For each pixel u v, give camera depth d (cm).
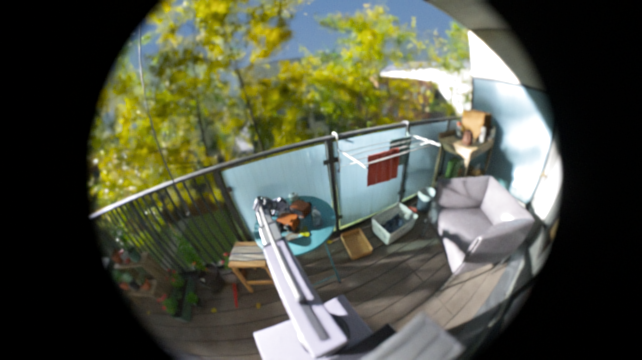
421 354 12.1
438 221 118.5
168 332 60.9
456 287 92.8
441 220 115.7
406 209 170.8
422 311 86.4
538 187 107.2
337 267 140.4
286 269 41.6
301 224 102.1
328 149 130.6
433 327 15.2
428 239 147.7
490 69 138.9
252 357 65.6
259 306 107.3
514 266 77.1
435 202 127.5
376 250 150.8
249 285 118.1
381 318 90.9
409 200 208.3
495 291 70.2
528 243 83.8
